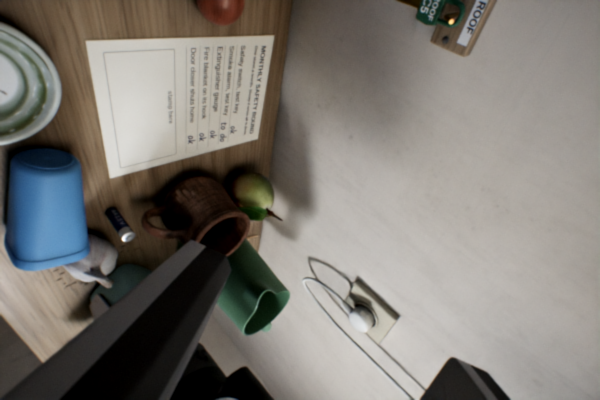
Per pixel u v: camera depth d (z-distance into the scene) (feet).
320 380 2.569
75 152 1.103
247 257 1.640
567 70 0.837
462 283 1.300
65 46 0.914
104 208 1.309
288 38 1.478
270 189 1.658
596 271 0.956
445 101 1.084
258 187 1.605
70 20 0.887
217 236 1.560
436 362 1.570
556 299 1.065
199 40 1.159
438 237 1.300
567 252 0.991
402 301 1.581
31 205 0.945
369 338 1.890
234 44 1.261
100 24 0.938
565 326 1.077
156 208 1.365
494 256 1.162
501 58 0.928
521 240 1.075
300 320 2.431
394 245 1.484
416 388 1.752
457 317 1.380
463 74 1.015
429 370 1.626
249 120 1.553
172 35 1.089
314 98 1.500
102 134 1.126
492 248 1.157
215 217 1.306
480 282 1.241
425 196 1.273
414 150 1.233
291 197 1.924
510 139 0.988
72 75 0.966
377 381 1.996
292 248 2.131
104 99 1.063
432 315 1.477
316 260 1.982
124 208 1.374
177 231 1.310
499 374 1.335
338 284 1.911
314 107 1.521
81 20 0.903
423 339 1.575
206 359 1.280
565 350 1.106
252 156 1.727
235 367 3.708
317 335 2.328
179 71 1.177
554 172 0.939
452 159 1.141
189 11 1.081
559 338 1.105
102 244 1.287
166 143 1.320
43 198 0.948
